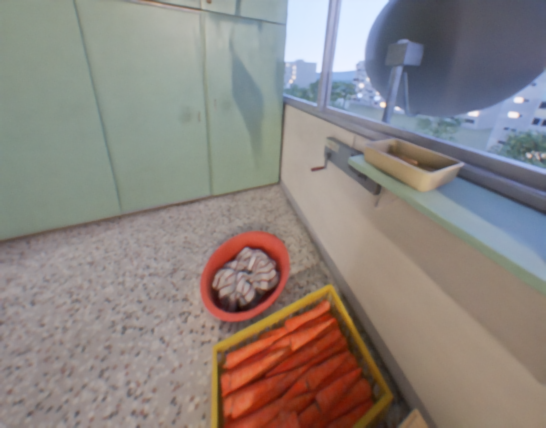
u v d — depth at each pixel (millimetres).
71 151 948
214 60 1112
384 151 500
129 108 1011
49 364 584
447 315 433
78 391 538
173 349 629
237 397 491
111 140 1017
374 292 642
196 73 1100
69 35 833
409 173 353
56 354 605
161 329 676
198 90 1130
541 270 205
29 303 731
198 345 641
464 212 293
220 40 1096
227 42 1115
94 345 629
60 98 877
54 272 845
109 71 935
